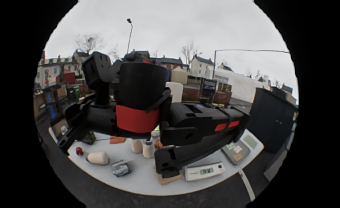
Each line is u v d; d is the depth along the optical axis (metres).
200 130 0.112
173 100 2.460
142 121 0.084
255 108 0.900
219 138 0.183
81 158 0.140
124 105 0.079
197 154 0.159
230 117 0.132
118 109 0.078
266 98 0.606
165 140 0.095
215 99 3.676
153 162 0.258
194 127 0.102
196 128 0.108
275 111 0.420
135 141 0.268
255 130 0.799
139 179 0.173
